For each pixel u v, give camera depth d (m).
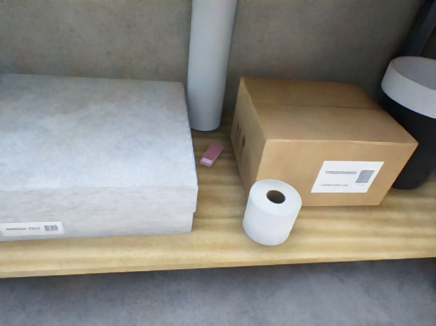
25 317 0.717
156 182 0.585
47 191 0.543
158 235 0.670
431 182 0.940
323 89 0.859
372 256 0.705
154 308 0.769
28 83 0.804
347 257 0.693
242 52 1.014
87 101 0.773
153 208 0.610
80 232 0.630
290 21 0.969
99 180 0.571
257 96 0.776
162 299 0.789
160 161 0.633
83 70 0.985
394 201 0.852
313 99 0.803
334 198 0.789
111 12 0.888
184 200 0.609
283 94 0.803
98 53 0.957
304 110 0.750
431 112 0.723
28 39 0.906
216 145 0.926
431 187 0.921
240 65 1.042
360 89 0.892
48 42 0.918
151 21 0.917
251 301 0.814
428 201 0.870
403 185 0.881
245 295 0.825
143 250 0.637
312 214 0.775
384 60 1.099
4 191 0.529
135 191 0.574
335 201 0.797
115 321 0.735
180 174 0.611
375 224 0.776
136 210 0.607
